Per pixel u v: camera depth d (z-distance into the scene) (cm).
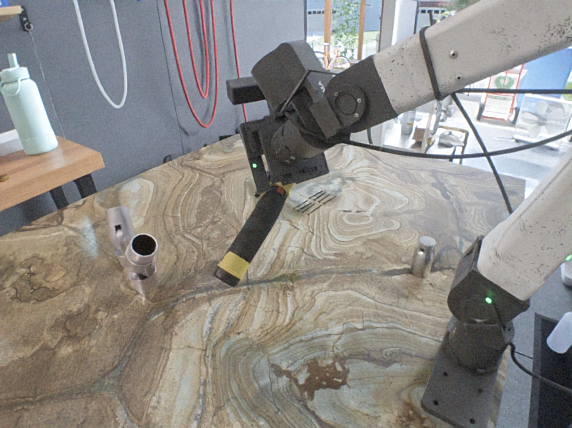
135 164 141.1
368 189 74.1
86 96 114.0
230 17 160.8
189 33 134.1
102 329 41.1
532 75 416.0
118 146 131.6
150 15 124.8
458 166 84.5
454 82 22.8
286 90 32.0
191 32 144.3
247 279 49.5
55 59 100.6
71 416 30.6
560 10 16.9
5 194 62.8
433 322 41.1
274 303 45.1
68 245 57.7
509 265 26.1
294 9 202.3
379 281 48.3
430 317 41.9
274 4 185.2
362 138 251.2
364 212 65.5
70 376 34.8
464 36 21.0
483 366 32.7
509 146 320.6
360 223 62.1
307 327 41.4
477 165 278.3
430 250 45.9
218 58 163.0
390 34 140.1
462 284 29.3
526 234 24.5
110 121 125.3
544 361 112.9
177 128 155.0
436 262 51.5
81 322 42.0
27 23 87.8
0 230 100.5
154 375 35.5
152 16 125.7
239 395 33.5
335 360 37.0
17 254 55.3
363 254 54.0
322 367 36.3
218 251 55.6
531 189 237.2
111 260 53.8
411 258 52.6
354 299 45.3
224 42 162.9
